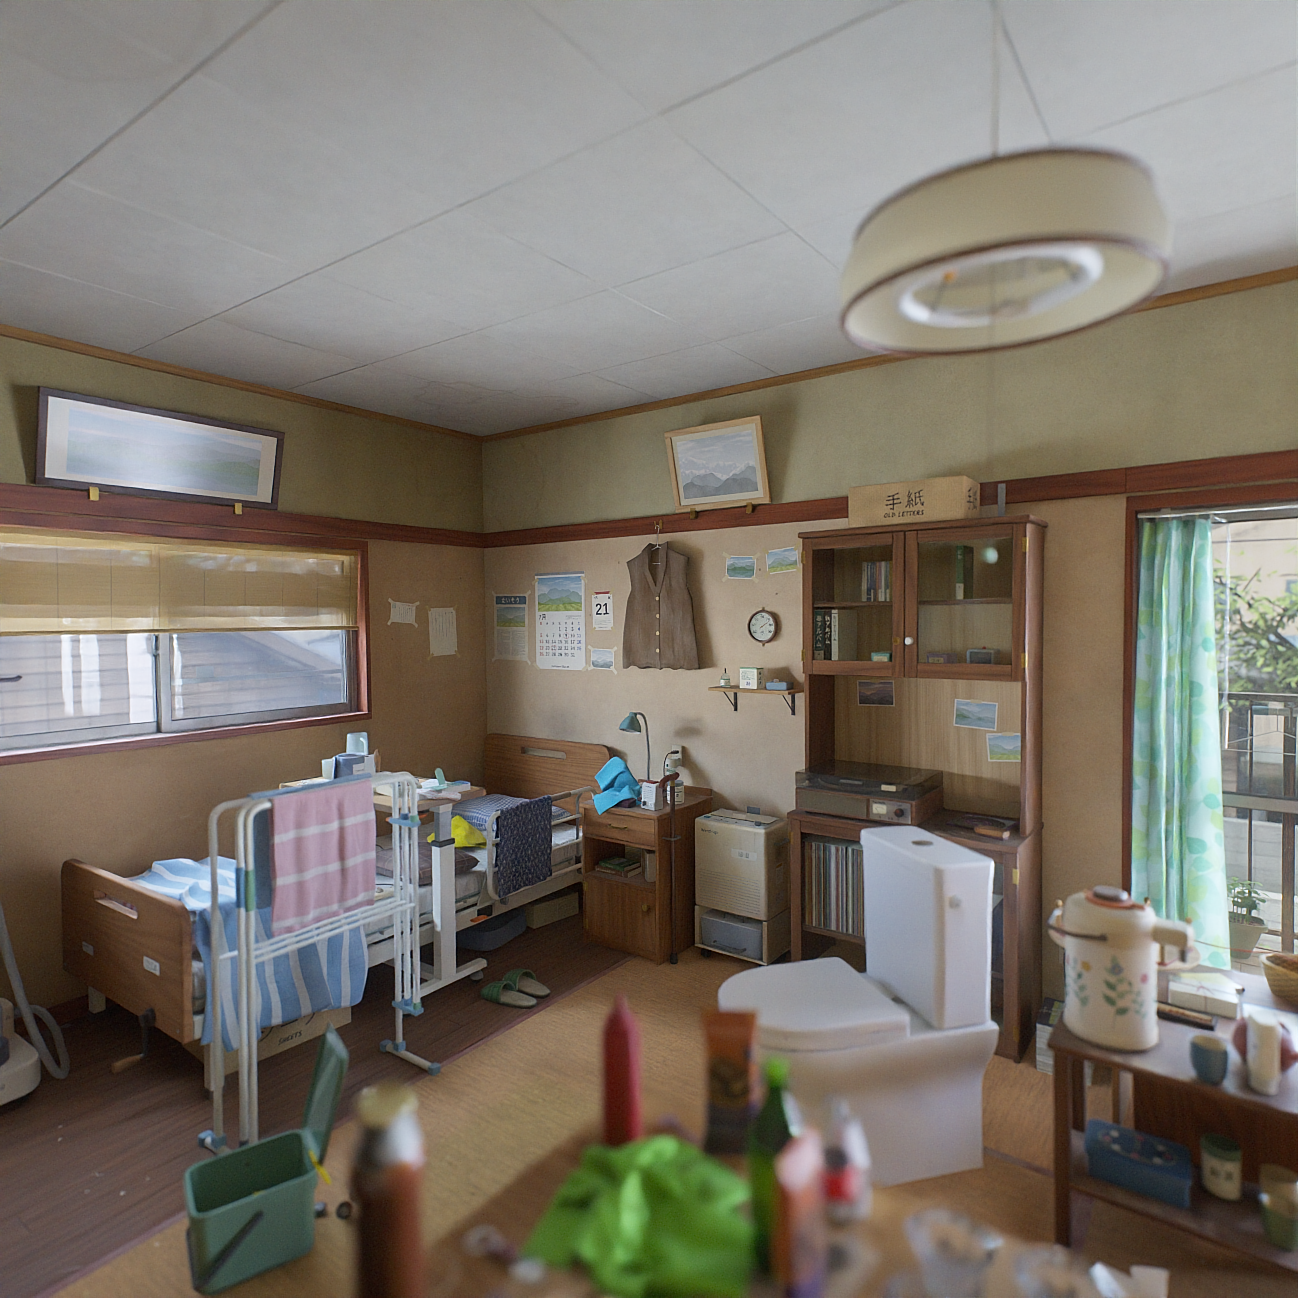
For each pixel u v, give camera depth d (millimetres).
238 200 1967
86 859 3015
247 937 2175
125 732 3193
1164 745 2738
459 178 1868
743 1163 1095
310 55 1470
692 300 2590
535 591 4307
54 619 2949
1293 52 1510
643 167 1830
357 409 3854
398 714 4092
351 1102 2439
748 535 3542
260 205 1989
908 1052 2000
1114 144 1777
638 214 2039
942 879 2002
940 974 2022
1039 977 2846
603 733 4070
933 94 1593
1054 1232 1916
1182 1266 1826
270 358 3135
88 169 1839
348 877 2389
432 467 4240
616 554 3979
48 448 2857
